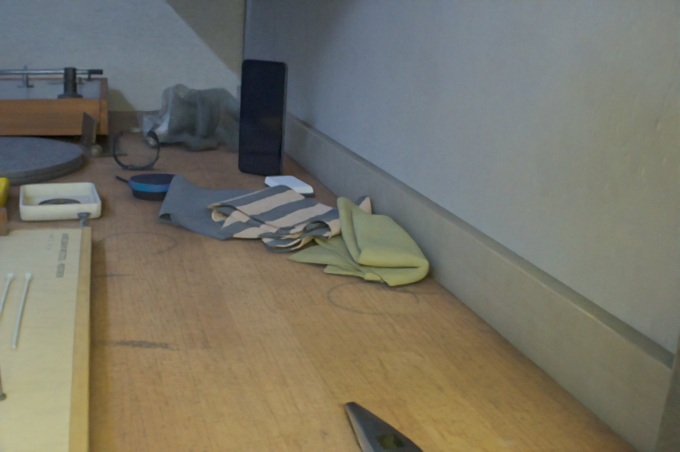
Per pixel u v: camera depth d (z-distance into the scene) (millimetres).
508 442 463
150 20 1740
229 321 624
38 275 643
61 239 743
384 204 877
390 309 668
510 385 537
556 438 468
